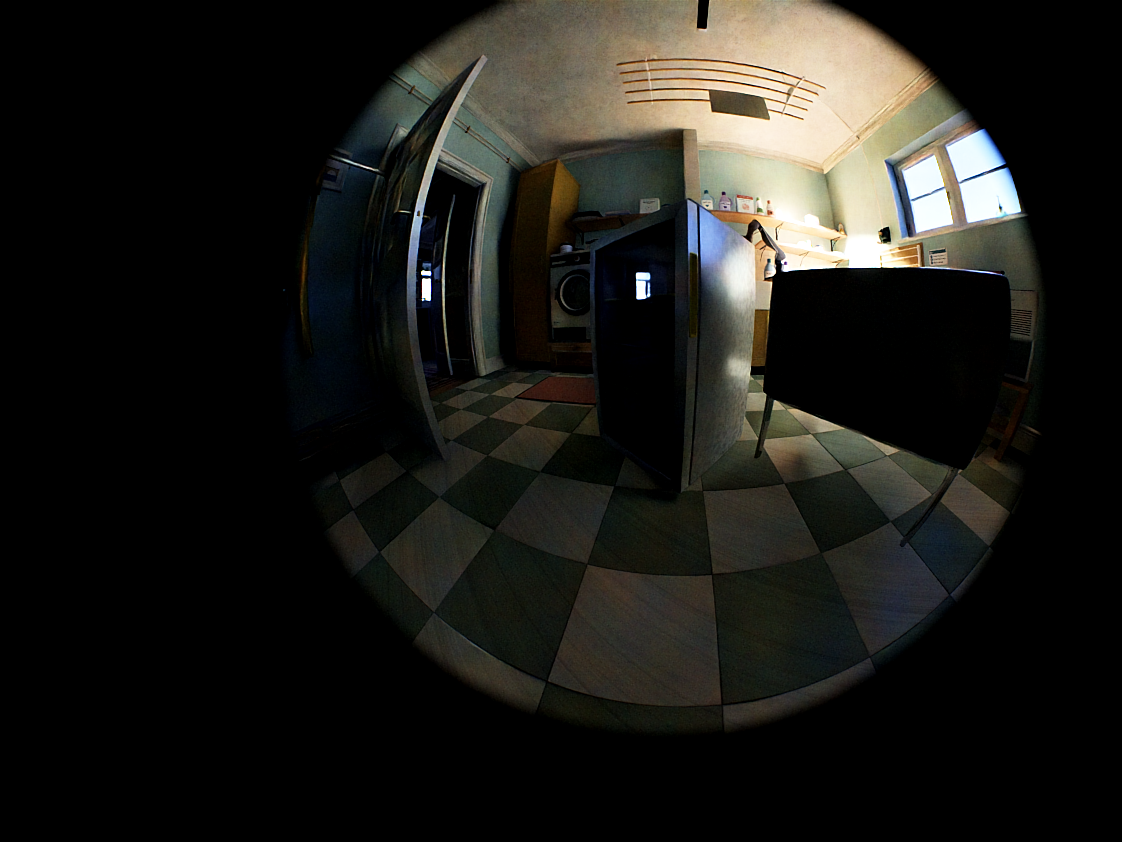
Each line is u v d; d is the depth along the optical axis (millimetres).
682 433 546
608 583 294
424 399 488
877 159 903
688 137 1654
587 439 906
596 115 1331
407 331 426
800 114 1036
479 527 344
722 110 856
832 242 2039
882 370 339
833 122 952
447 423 812
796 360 575
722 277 577
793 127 1259
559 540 392
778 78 690
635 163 2021
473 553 258
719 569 332
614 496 586
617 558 367
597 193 2130
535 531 400
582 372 1939
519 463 672
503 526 381
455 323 1688
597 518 491
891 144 650
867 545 257
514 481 572
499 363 1965
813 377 524
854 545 278
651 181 2070
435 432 517
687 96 1121
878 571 171
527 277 1783
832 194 1819
